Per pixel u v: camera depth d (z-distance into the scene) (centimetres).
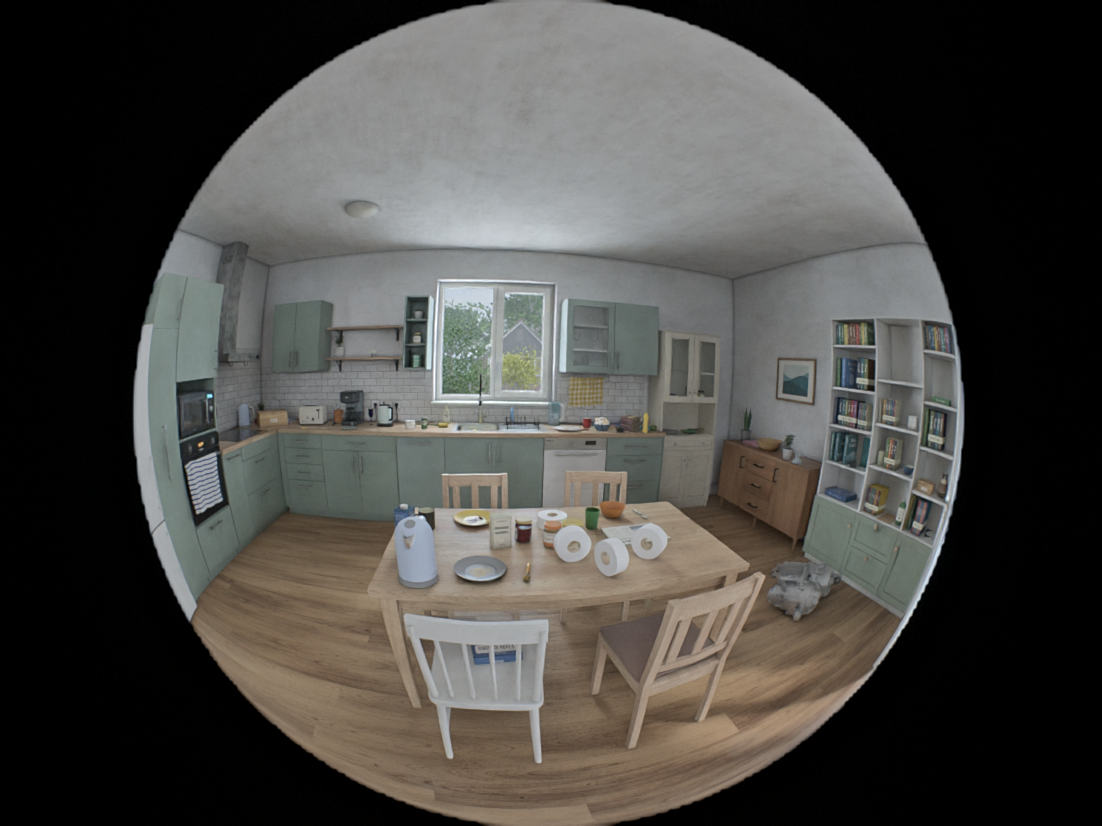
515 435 351.2
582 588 129.6
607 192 233.7
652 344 389.8
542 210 274.3
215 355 199.1
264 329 351.1
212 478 187.7
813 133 97.5
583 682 159.5
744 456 361.6
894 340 193.2
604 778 90.9
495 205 263.5
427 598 119.0
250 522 247.0
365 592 224.1
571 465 364.7
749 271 384.1
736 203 216.8
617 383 424.0
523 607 130.5
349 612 197.1
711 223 264.8
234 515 221.4
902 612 114.7
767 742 84.6
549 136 163.0
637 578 135.9
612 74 103.6
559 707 140.9
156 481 110.9
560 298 403.2
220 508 200.2
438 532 171.5
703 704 120.0
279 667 122.0
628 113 134.5
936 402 131.7
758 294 384.1
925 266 126.2
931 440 137.8
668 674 115.4
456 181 217.0
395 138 150.9
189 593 114.1
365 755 84.1
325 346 354.7
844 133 73.7
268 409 363.3
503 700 101.1
